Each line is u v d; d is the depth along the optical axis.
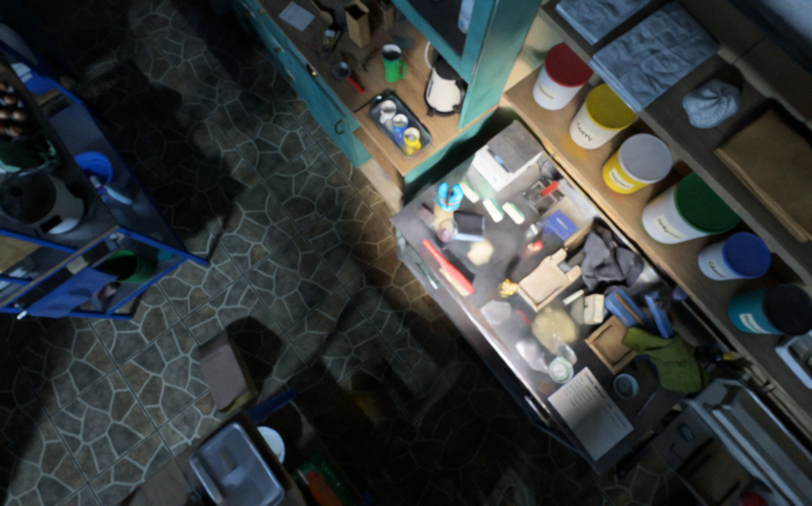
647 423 1.529
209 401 2.325
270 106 2.731
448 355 2.398
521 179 1.733
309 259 2.510
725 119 0.903
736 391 1.485
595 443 1.505
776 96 0.899
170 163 2.634
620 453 1.505
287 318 2.432
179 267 2.489
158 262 2.251
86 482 2.227
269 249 2.520
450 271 1.581
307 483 1.532
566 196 1.719
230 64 2.795
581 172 1.237
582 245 1.641
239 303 2.447
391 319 2.438
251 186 2.607
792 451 1.528
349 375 2.366
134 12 2.874
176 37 2.835
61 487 2.221
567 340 1.591
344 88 1.758
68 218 1.587
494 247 1.667
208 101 2.732
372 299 2.463
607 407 1.533
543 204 1.695
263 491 1.461
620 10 0.938
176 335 2.402
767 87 0.902
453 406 2.337
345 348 2.399
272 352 2.388
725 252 1.075
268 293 2.462
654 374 1.568
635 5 0.940
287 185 2.612
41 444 2.265
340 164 2.648
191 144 2.664
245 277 2.481
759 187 0.847
